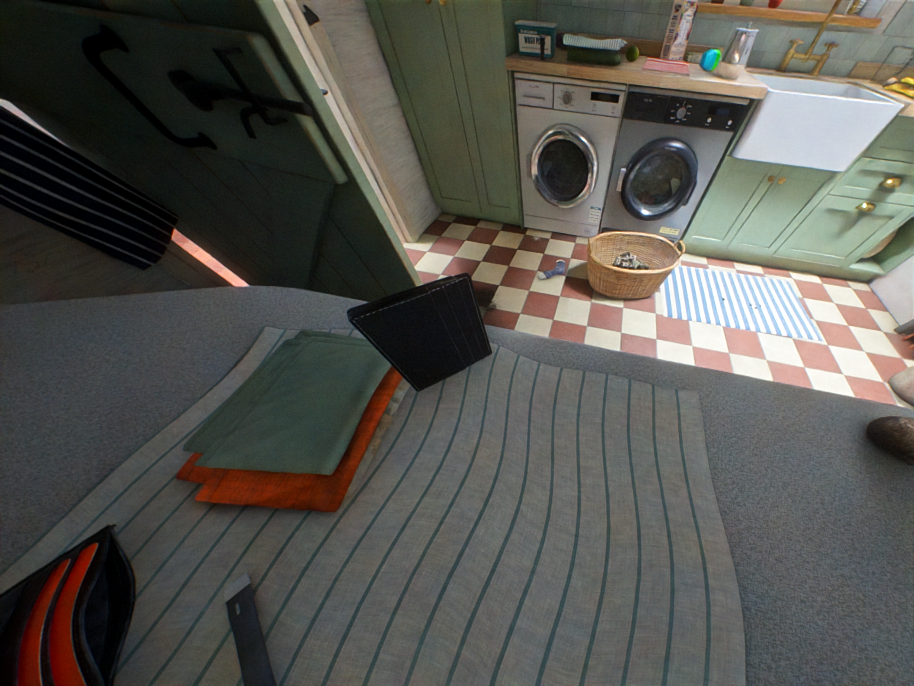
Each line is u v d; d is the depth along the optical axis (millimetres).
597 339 1377
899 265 1624
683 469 201
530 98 1311
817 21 1269
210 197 547
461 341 212
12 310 257
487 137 1511
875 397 1256
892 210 1397
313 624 144
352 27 1146
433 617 148
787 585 165
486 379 239
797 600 161
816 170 1325
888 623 157
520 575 160
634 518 181
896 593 166
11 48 371
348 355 234
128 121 410
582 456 204
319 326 266
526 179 1668
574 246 1873
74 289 640
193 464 183
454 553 165
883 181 1305
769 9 1270
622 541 173
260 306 277
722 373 259
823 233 1566
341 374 220
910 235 1579
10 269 565
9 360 227
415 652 140
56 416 202
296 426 194
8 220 554
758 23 1322
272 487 175
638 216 1672
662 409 230
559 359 257
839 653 149
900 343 1476
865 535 183
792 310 1582
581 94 1278
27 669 118
